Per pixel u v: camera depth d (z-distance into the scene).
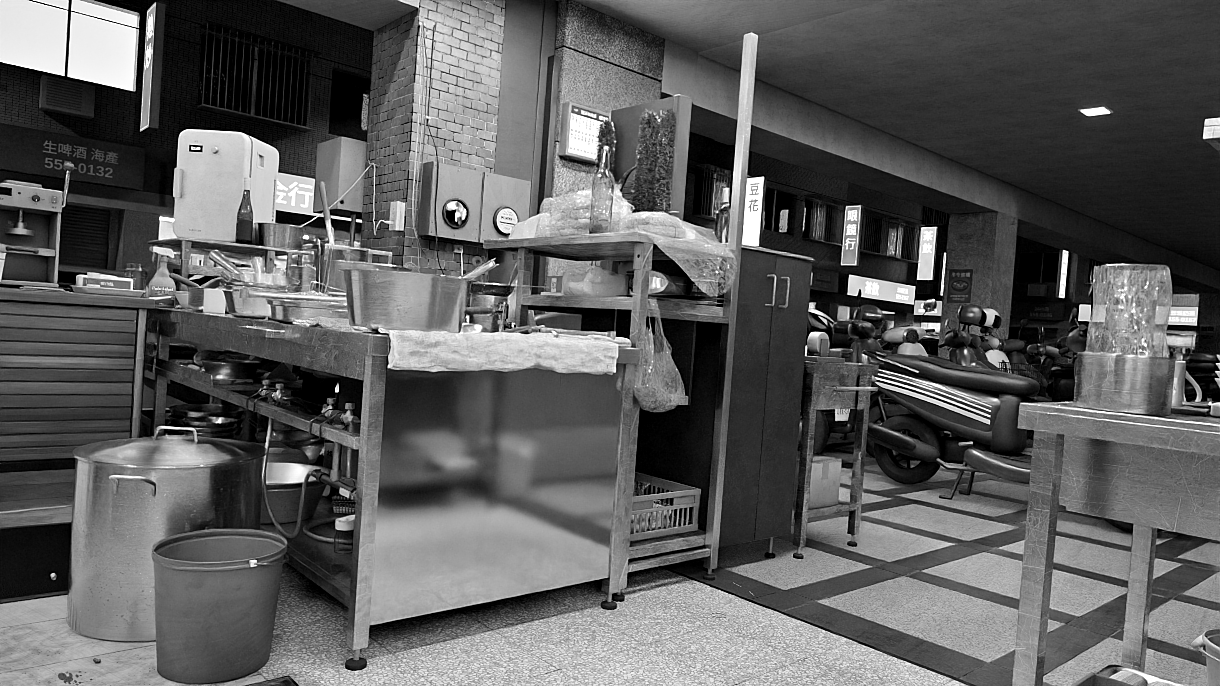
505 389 2.213
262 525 2.603
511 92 5.132
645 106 3.814
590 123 5.360
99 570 2.025
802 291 3.196
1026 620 1.398
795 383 3.206
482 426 2.172
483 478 2.185
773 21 5.400
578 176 5.421
